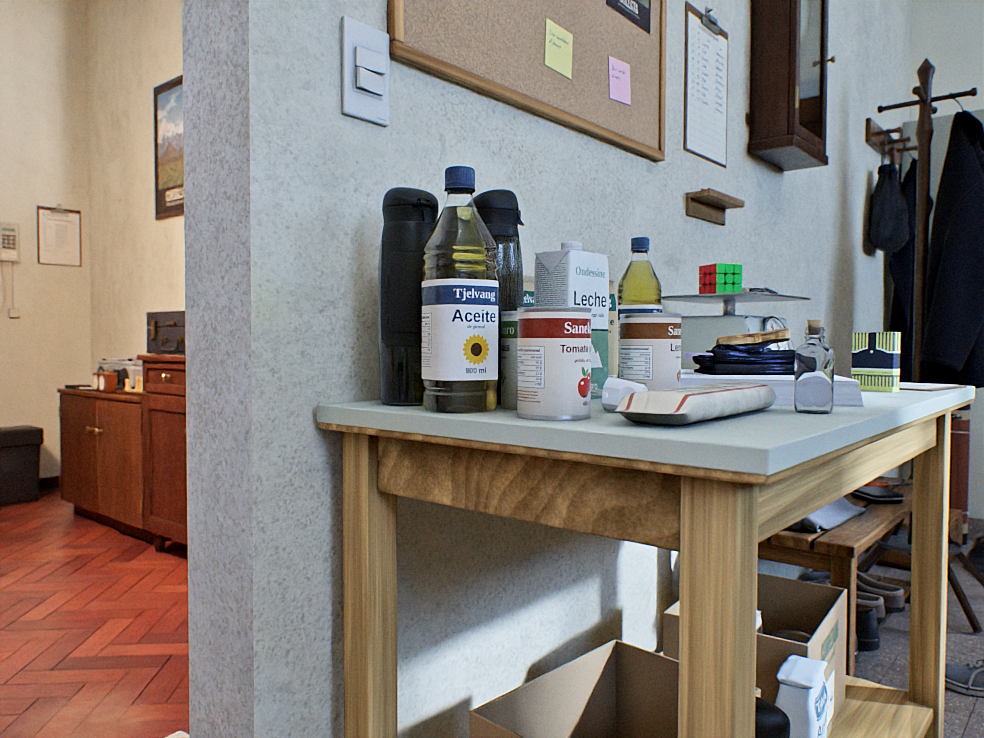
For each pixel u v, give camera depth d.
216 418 0.887
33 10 4.085
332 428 0.871
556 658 1.307
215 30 0.868
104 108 4.158
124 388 3.627
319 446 0.908
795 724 0.972
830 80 2.431
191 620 0.937
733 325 1.331
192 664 0.938
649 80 1.490
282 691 0.876
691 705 0.604
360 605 0.876
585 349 0.722
